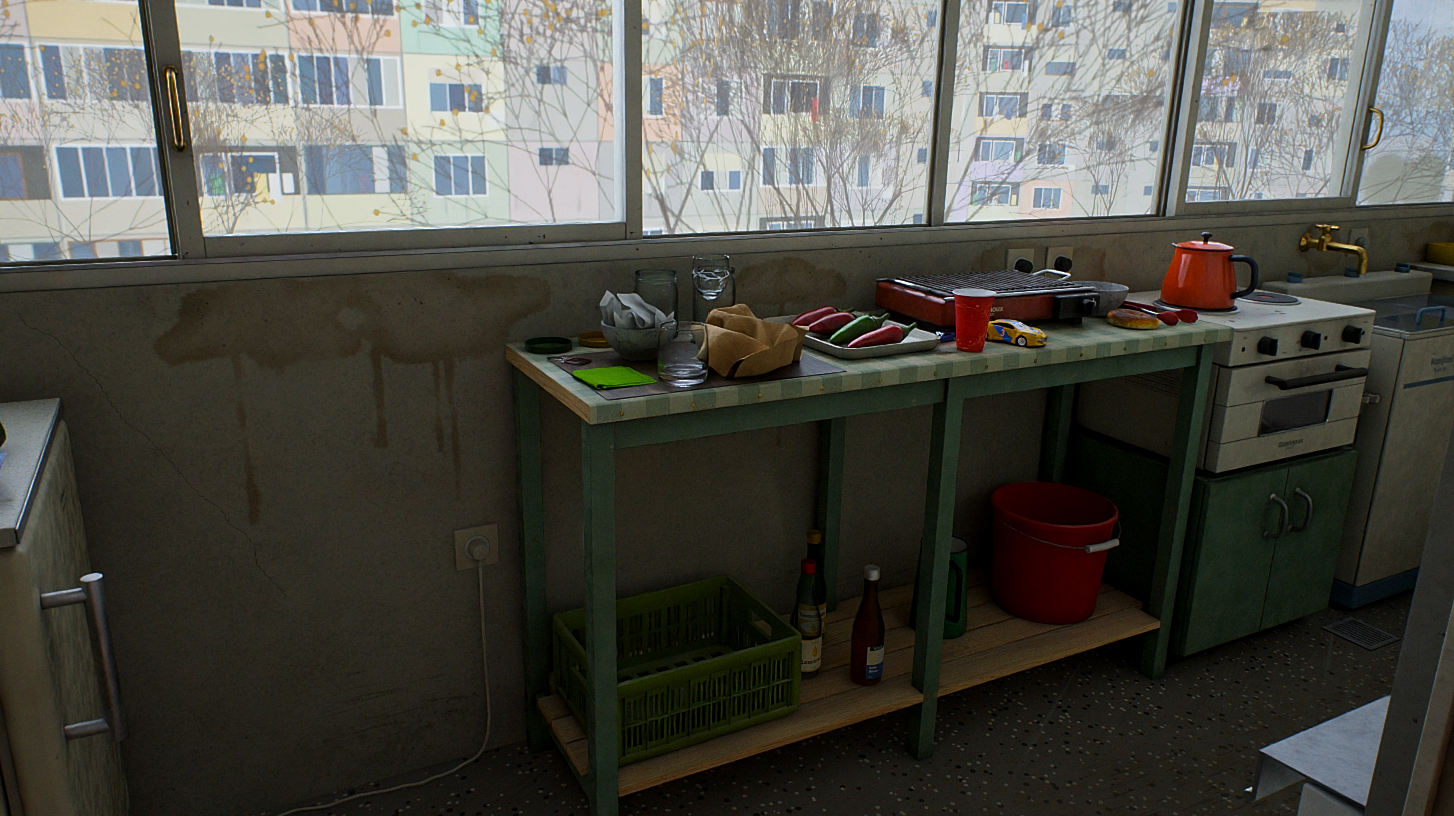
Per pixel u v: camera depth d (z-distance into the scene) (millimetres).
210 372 1672
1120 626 2338
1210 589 2380
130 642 1719
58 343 1561
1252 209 2840
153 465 1667
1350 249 2839
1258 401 2300
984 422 2536
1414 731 601
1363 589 2730
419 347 1824
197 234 1626
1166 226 2680
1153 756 2126
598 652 1656
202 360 1662
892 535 2485
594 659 1656
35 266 1529
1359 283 2929
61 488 1389
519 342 1893
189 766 1819
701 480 2181
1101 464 2552
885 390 1815
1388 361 2575
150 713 1764
